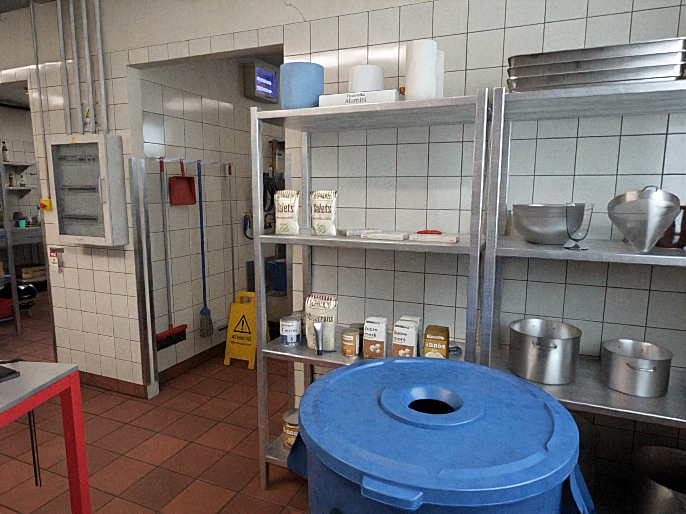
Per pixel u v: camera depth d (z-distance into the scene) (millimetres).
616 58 1444
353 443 1005
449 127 2054
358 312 2362
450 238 1715
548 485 902
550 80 1525
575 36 1814
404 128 2135
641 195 1409
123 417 2837
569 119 1862
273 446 2200
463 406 1148
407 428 1069
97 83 2862
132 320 3030
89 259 3115
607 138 1819
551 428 1070
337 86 2238
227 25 2435
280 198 1981
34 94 3104
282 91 1937
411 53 1684
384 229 2243
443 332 1790
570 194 1899
